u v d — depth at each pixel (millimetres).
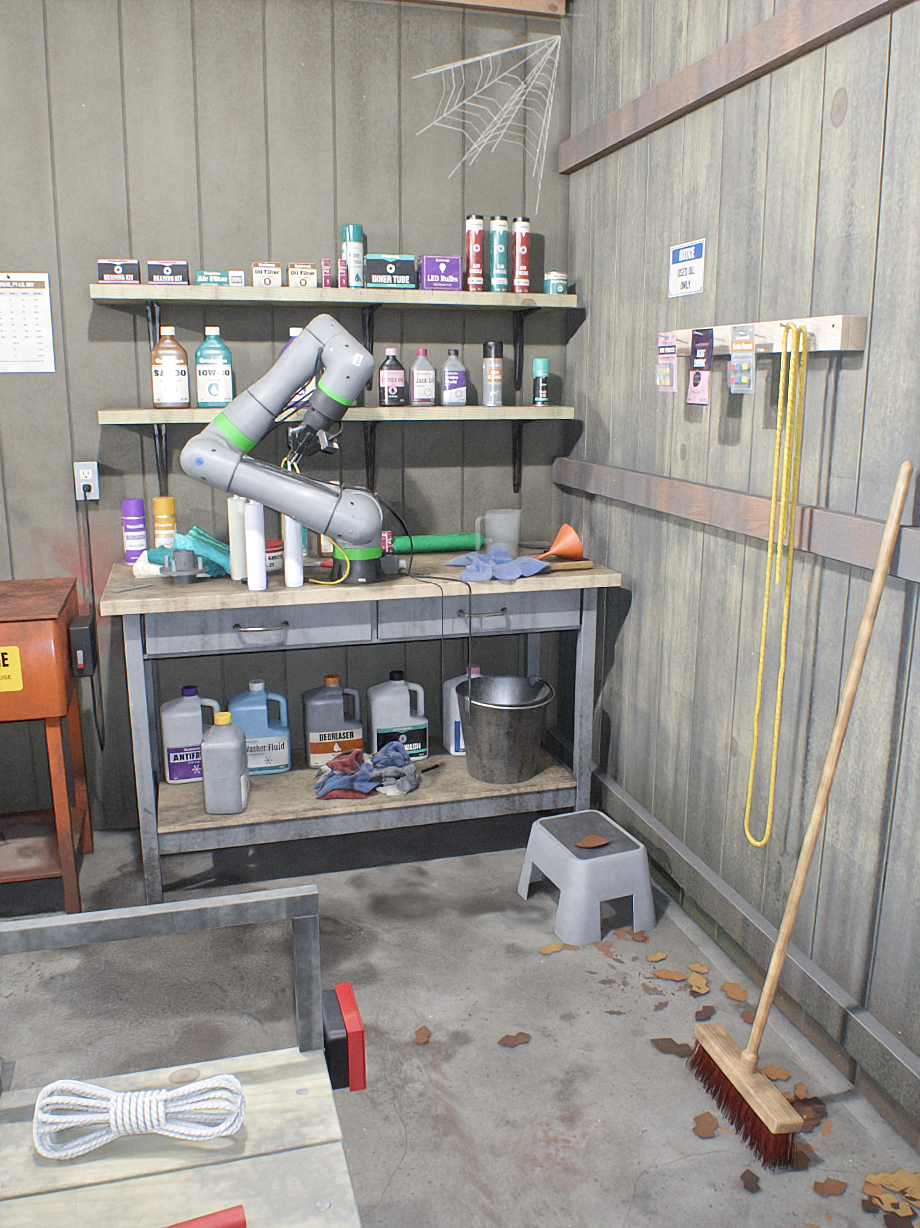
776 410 2127
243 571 2705
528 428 3291
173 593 2531
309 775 3033
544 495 3360
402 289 2934
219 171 2853
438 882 2878
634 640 2893
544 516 3377
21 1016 2233
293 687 3266
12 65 2642
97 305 2844
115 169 2775
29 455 2883
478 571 2799
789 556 1969
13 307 2779
